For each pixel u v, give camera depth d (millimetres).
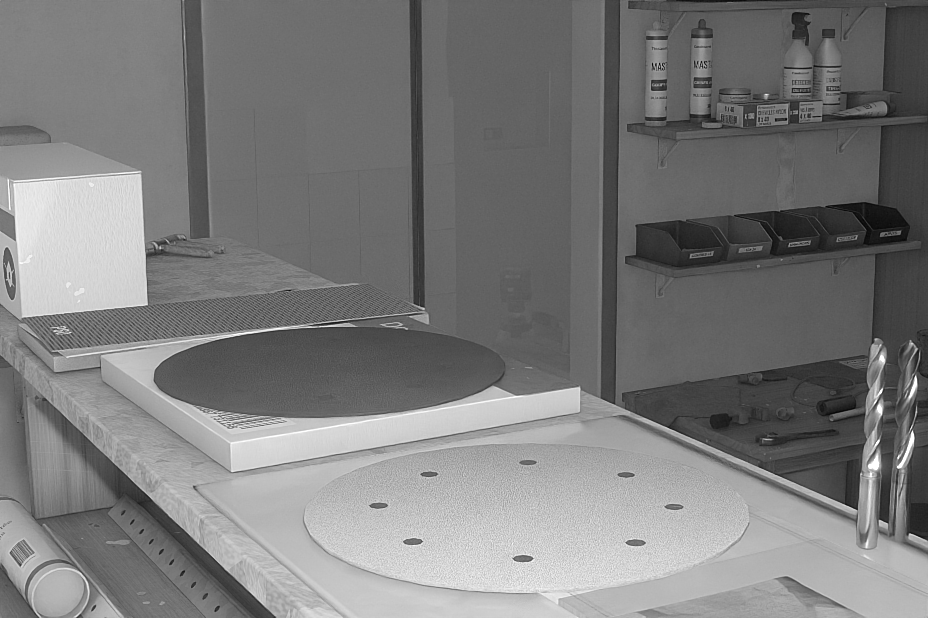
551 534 794
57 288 1284
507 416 994
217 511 847
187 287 1406
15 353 1197
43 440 1588
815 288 4151
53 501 1604
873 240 3977
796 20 3875
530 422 1002
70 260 1285
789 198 4056
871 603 711
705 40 3749
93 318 1223
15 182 1256
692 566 752
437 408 969
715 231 3808
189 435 962
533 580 735
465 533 797
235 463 908
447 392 995
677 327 3969
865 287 4230
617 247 3843
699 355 4016
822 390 3927
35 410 1578
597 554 766
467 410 979
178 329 1186
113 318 1222
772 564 758
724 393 3900
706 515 818
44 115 3158
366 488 867
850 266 4192
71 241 1283
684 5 3565
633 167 3822
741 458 3549
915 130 4044
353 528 806
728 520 810
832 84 3937
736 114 3702
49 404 1584
